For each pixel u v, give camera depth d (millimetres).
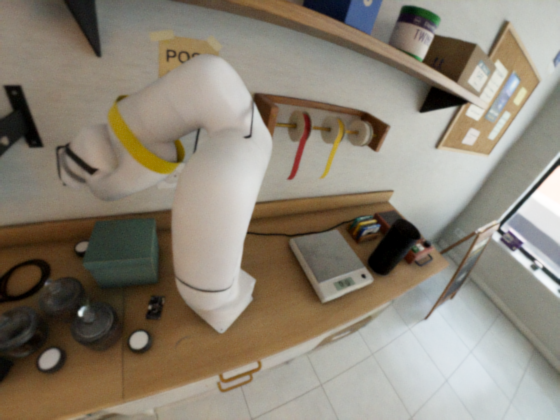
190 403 936
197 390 621
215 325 502
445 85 539
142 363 396
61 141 417
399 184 1184
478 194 2092
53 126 392
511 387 1284
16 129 327
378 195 1115
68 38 317
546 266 1693
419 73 481
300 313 589
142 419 826
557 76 1267
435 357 1407
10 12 255
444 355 1429
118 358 387
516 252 1857
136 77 415
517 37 777
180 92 218
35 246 503
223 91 225
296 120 551
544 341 1545
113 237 484
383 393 1164
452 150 1177
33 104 350
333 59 574
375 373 1258
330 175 892
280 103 588
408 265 840
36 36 292
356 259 747
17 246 484
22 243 488
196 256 223
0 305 373
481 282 2079
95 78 379
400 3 525
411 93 776
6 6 248
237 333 506
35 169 422
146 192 602
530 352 1558
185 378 399
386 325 1558
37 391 298
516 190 1765
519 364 1448
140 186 286
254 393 1048
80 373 344
